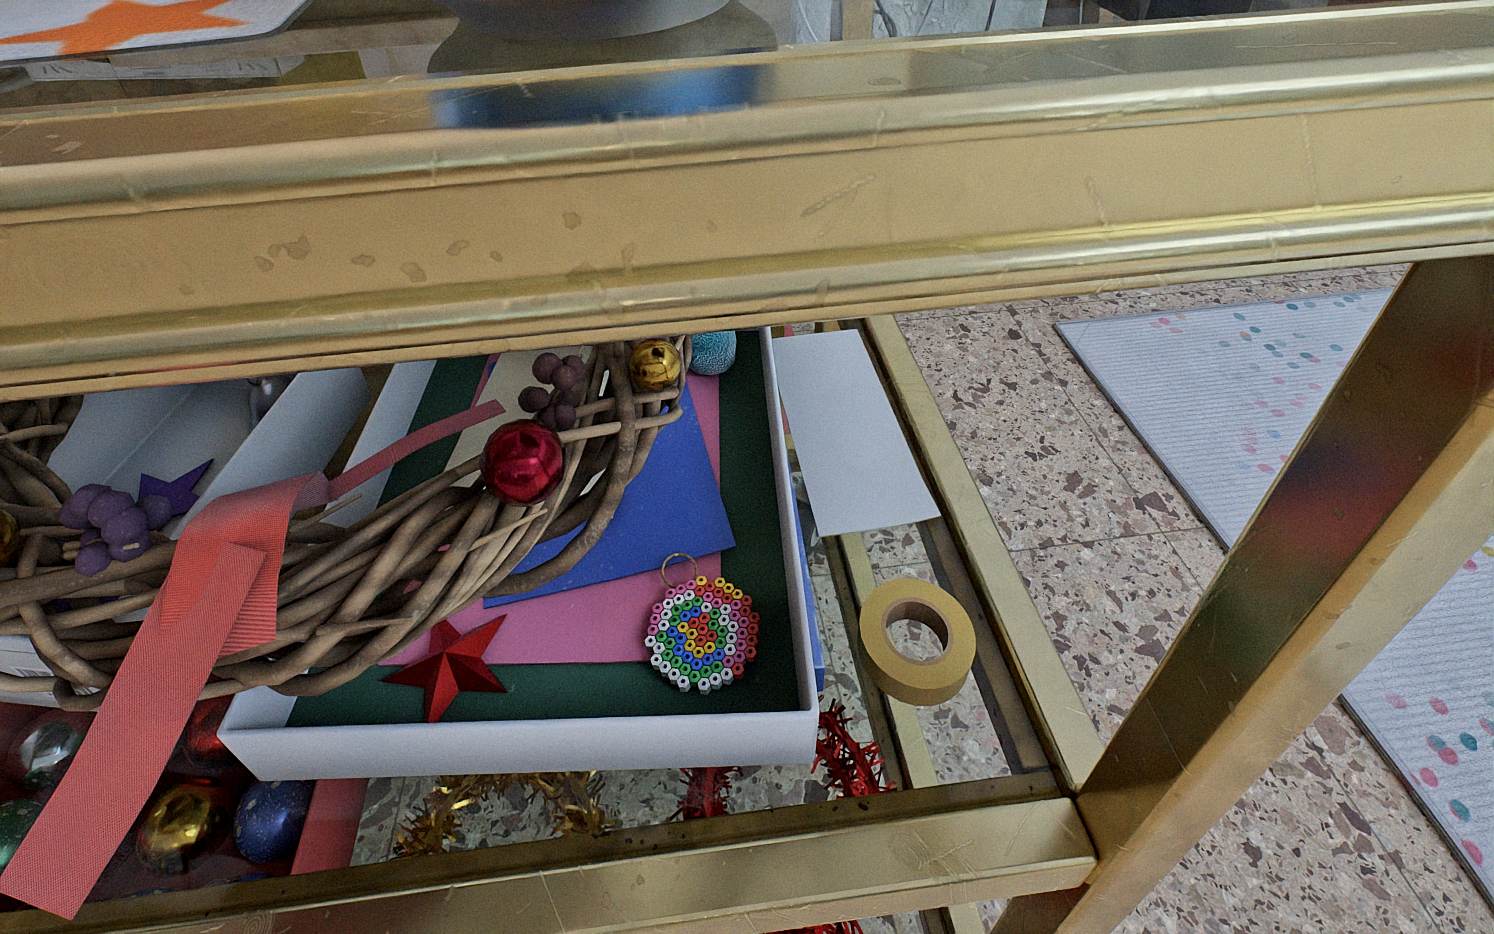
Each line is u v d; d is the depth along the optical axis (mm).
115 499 235
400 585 281
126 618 288
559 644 319
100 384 86
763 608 330
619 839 269
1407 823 587
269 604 216
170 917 257
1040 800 267
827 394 442
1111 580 766
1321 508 151
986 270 85
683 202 80
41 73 571
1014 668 307
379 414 396
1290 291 1143
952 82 84
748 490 384
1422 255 96
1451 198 90
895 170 80
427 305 82
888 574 784
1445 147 86
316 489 258
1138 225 88
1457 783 602
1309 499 154
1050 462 894
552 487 262
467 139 75
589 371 347
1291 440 897
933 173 81
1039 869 251
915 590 322
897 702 532
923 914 443
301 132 81
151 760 200
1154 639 714
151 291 79
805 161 78
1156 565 777
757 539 360
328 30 574
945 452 399
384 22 575
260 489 235
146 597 237
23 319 80
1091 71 85
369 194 76
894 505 375
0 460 289
